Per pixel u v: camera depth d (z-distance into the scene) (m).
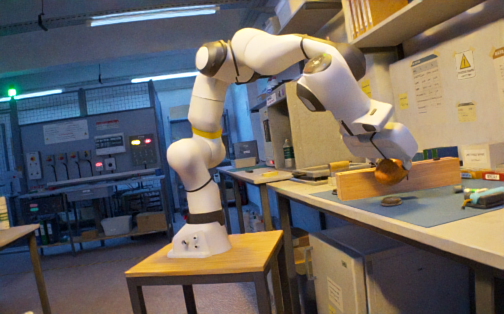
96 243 5.354
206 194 1.277
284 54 1.018
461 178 1.087
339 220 3.100
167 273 1.134
